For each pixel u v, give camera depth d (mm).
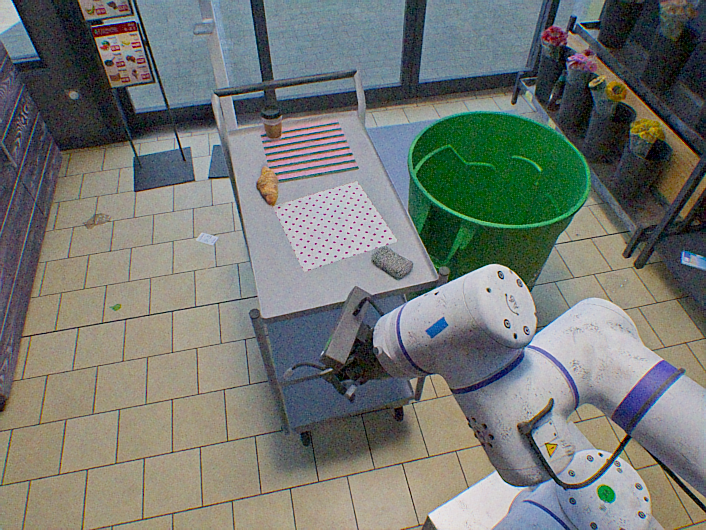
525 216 2150
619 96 2364
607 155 2673
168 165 2946
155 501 1782
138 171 2913
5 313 2010
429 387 2062
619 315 643
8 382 1946
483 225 1559
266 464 1867
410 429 1950
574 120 2841
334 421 1972
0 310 1977
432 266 1302
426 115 3265
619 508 816
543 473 566
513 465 577
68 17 2504
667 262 2249
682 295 2349
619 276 2422
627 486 838
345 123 1725
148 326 2251
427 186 2078
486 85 3411
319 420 1725
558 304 2320
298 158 1605
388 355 645
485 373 570
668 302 2324
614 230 2616
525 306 573
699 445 532
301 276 1305
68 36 2572
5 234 2110
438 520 1068
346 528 1728
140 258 2504
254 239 1387
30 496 1788
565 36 2816
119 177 2893
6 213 2145
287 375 877
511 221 2228
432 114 3273
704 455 528
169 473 1845
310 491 1806
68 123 2930
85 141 3040
